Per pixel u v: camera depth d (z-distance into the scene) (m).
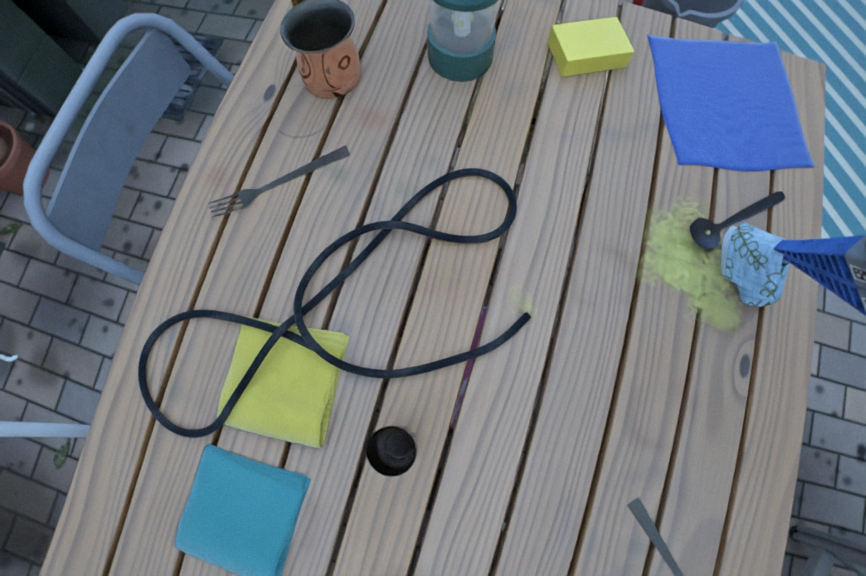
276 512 0.509
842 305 1.329
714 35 0.664
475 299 0.570
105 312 1.319
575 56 0.608
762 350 0.556
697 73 0.646
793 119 0.630
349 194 0.599
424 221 0.591
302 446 0.532
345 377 0.549
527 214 0.594
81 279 1.341
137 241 1.368
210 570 0.498
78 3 1.386
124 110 0.685
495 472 0.526
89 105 1.482
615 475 0.525
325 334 0.558
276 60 0.648
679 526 0.511
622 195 0.601
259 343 0.553
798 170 0.613
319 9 0.564
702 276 0.591
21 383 1.268
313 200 0.598
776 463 0.525
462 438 0.535
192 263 0.579
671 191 0.603
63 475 1.211
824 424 1.249
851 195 1.408
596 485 0.525
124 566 0.497
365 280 0.575
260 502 0.512
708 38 0.663
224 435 0.533
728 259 0.550
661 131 0.631
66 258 1.357
